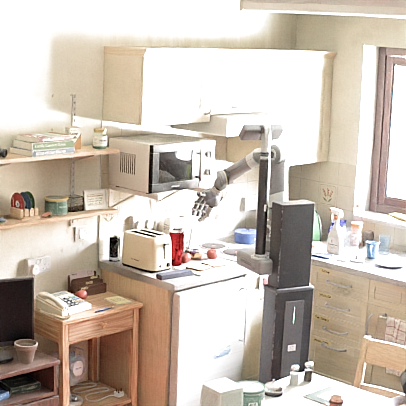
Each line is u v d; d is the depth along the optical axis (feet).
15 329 14.990
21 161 14.847
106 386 17.089
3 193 15.541
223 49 17.081
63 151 15.455
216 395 11.372
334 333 17.676
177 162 16.518
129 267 16.846
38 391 15.139
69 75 16.127
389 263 17.728
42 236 16.260
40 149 15.149
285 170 15.557
